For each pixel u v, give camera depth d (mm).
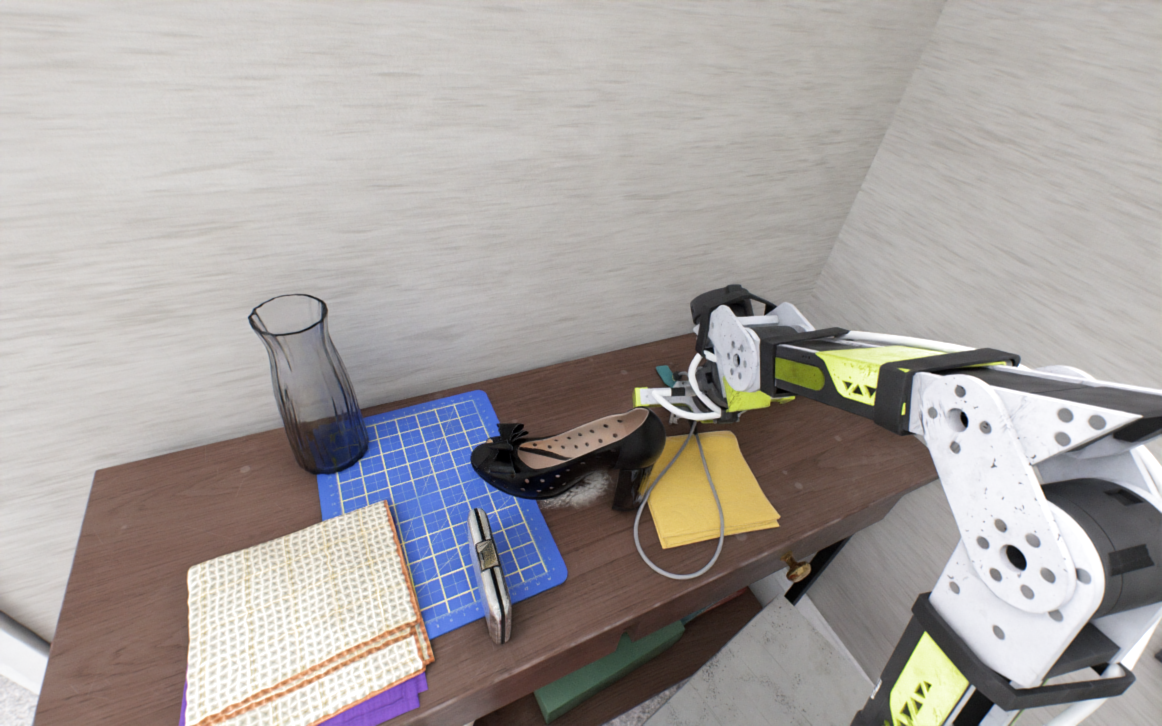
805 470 694
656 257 777
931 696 278
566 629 507
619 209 692
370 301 617
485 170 578
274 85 448
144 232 474
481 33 492
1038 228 672
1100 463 251
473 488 610
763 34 622
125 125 422
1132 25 560
